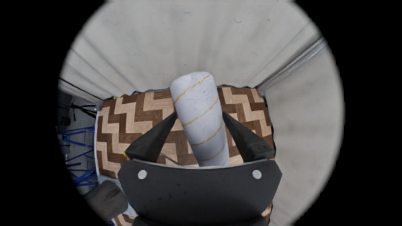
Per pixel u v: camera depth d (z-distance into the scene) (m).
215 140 0.123
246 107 0.470
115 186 0.223
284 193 0.248
